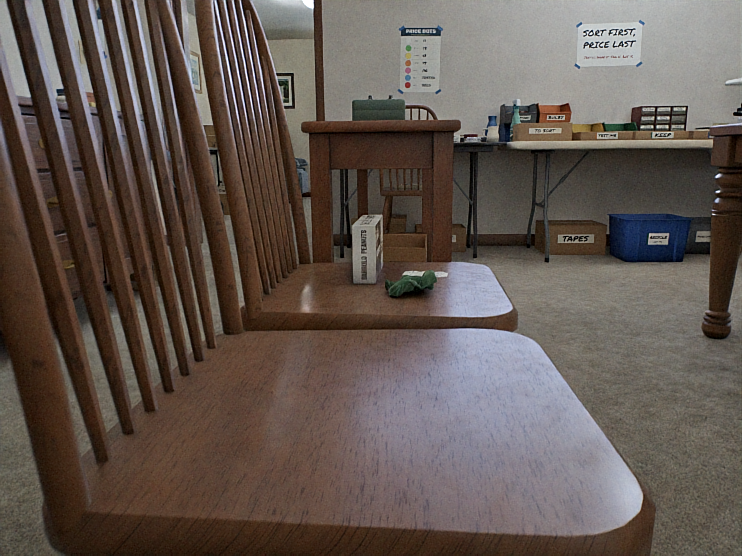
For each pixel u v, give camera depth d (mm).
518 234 4290
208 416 491
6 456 1332
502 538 334
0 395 1670
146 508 363
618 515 351
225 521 351
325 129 1209
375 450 432
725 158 1967
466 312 805
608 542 333
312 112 9207
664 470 1246
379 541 338
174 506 365
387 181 4277
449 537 337
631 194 4187
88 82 3028
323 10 4061
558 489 379
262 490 381
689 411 1527
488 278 1023
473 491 378
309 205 7932
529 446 435
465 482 388
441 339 689
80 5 472
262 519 351
